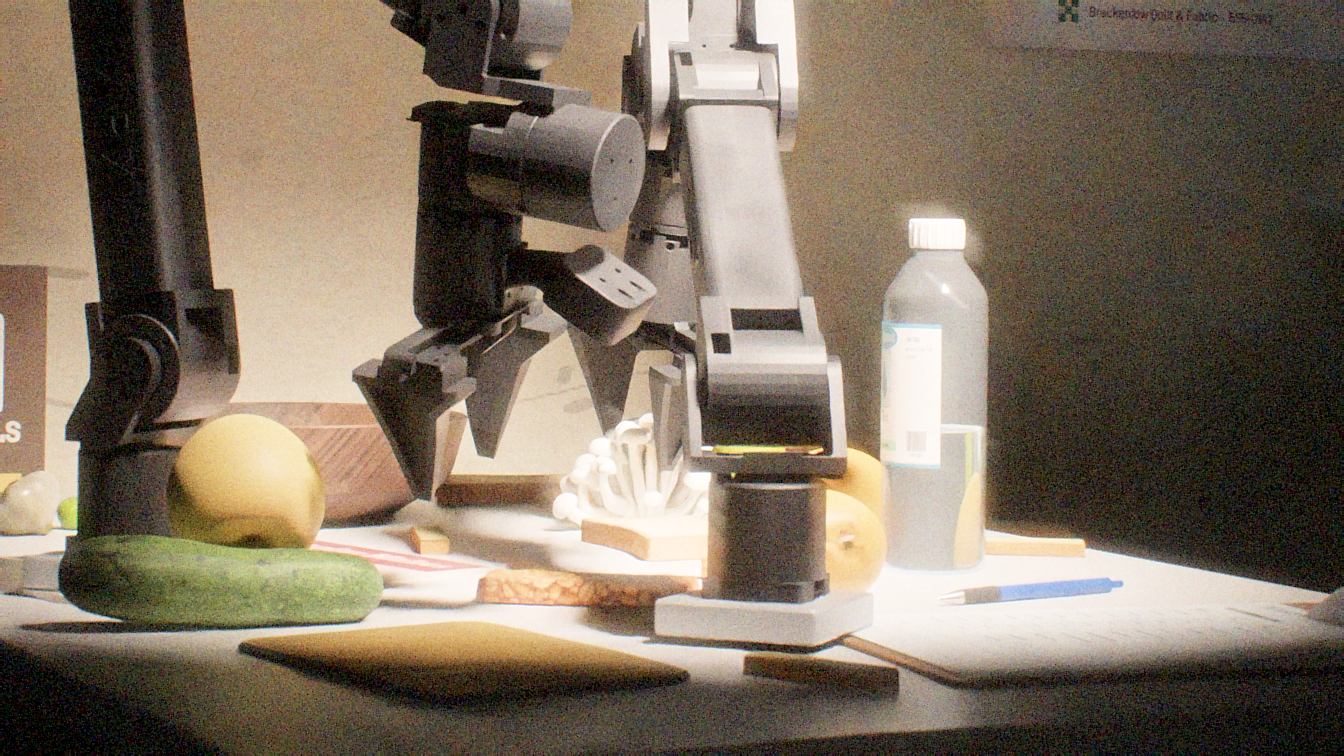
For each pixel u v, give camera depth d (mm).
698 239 1750
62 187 2366
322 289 2454
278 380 2439
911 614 1726
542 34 1705
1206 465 2811
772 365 1649
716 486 1640
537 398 2532
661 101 1860
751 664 1530
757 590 1625
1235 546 2824
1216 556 2816
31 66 2356
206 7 2414
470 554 2022
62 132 2366
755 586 1625
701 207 1765
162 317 1776
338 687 1479
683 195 1835
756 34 1919
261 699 1442
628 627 1694
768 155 1806
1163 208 2792
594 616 1736
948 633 1653
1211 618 1725
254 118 2430
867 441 2662
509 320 1730
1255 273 2834
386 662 1522
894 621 1697
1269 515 2841
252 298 2430
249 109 2429
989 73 2715
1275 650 1606
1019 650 1595
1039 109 2736
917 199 2684
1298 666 1559
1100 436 2763
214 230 2417
